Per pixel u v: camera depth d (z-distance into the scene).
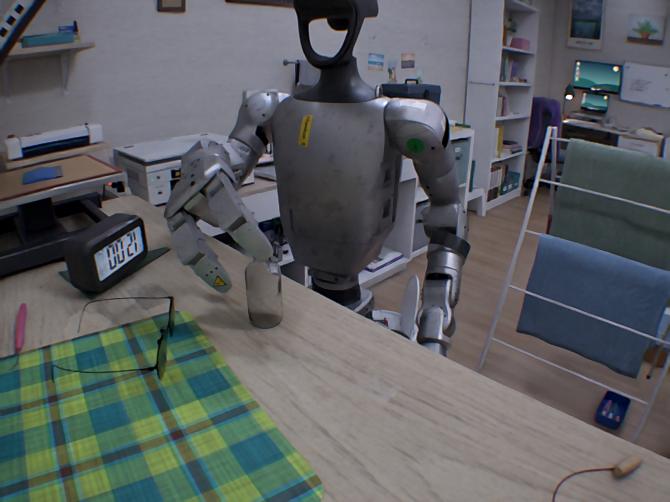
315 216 0.715
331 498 0.285
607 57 4.260
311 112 0.669
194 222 0.453
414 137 0.625
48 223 0.673
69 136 1.294
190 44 1.792
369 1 0.613
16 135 1.382
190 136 1.790
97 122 1.607
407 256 2.645
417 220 2.745
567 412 1.509
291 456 0.318
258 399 0.381
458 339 1.995
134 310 0.513
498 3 3.057
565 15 4.442
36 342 0.434
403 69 2.864
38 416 0.328
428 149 0.634
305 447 0.330
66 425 0.324
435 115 0.632
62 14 1.364
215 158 0.462
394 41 2.722
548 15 4.414
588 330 1.342
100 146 1.357
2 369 0.379
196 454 0.314
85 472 0.281
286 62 2.176
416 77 2.987
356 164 0.650
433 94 2.575
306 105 0.677
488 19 3.158
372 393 0.392
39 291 0.542
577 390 1.621
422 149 0.636
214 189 0.440
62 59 1.421
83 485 0.270
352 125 0.640
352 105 0.646
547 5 4.337
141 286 0.570
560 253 1.358
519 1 3.220
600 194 1.280
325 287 0.790
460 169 2.974
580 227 1.381
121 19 1.538
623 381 1.643
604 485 0.276
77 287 0.532
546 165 5.113
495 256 2.868
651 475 0.276
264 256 0.437
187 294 0.555
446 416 0.362
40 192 0.585
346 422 0.357
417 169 0.687
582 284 1.326
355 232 0.700
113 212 0.858
